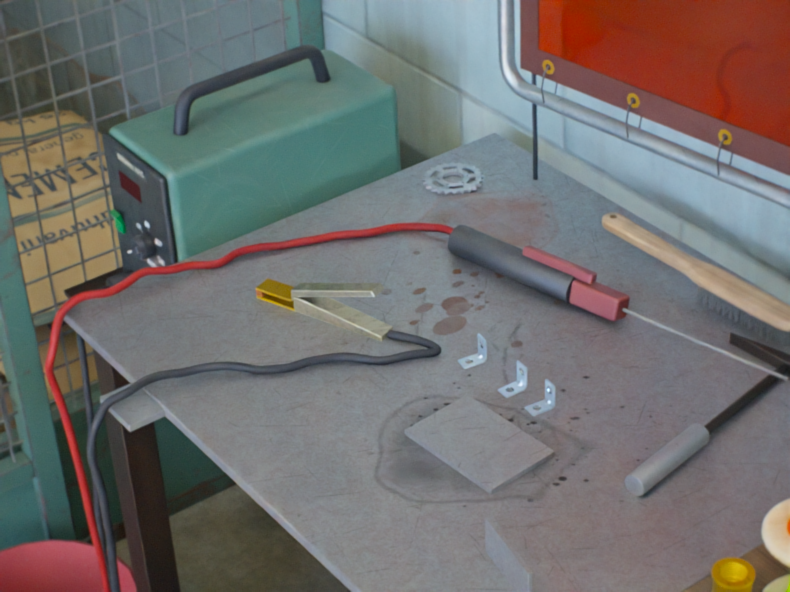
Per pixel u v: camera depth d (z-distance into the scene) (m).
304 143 2.070
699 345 1.777
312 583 2.675
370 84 2.127
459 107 2.260
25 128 3.031
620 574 1.512
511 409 1.706
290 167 2.074
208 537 2.771
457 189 2.039
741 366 1.745
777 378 1.713
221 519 2.804
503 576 1.517
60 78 3.352
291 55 2.089
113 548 1.852
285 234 1.986
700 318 1.815
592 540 1.549
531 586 1.470
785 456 1.630
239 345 1.815
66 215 2.776
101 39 3.121
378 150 2.146
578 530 1.561
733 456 1.633
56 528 2.499
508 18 1.842
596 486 1.608
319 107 2.085
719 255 1.944
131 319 1.863
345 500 1.609
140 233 2.085
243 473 1.647
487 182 2.058
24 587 2.439
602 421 1.685
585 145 2.070
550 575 1.516
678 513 1.573
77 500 2.605
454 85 2.250
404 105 2.368
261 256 1.951
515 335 1.806
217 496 2.851
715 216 1.925
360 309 1.858
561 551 1.539
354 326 1.819
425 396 1.730
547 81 2.084
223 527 2.789
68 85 3.332
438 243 1.956
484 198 2.029
